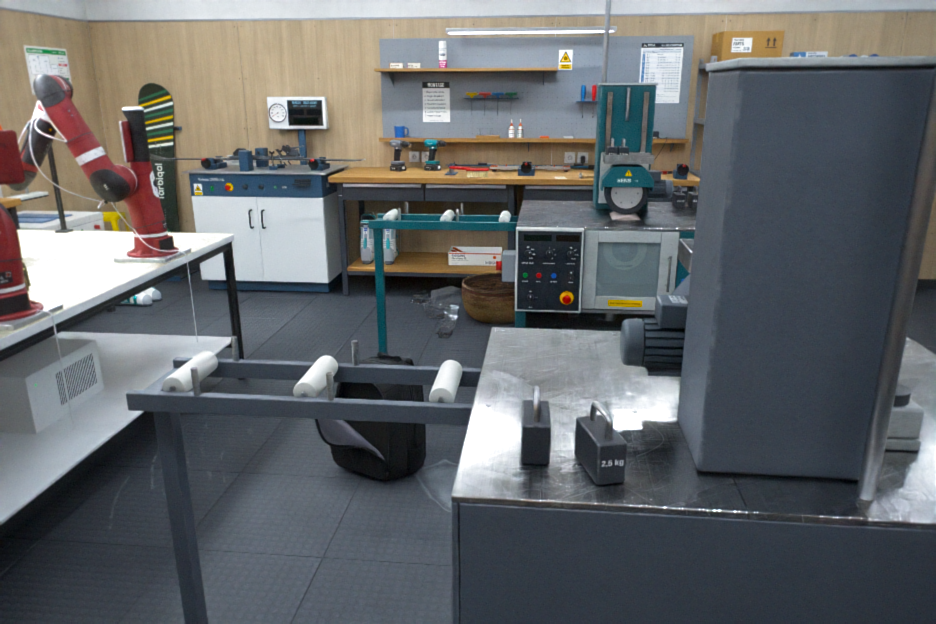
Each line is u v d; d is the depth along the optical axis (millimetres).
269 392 3635
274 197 5184
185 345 3638
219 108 5662
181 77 5620
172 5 5462
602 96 3371
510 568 1058
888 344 952
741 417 1054
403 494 2710
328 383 1396
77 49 5457
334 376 1597
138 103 5703
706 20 5104
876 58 887
